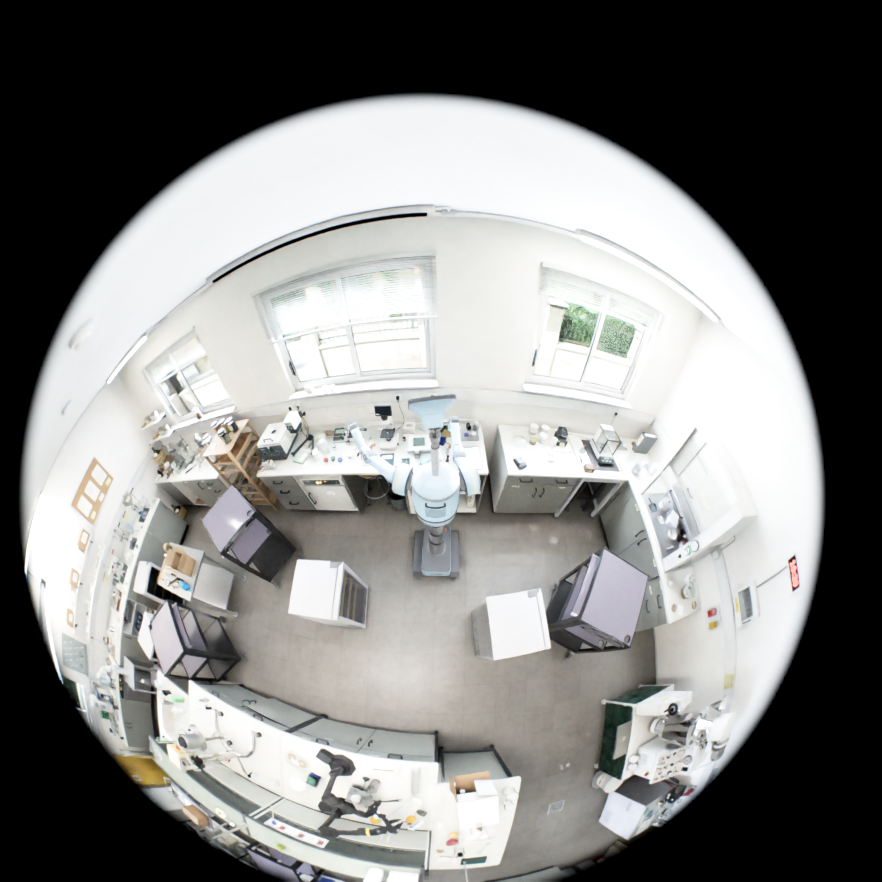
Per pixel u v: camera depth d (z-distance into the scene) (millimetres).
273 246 740
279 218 394
